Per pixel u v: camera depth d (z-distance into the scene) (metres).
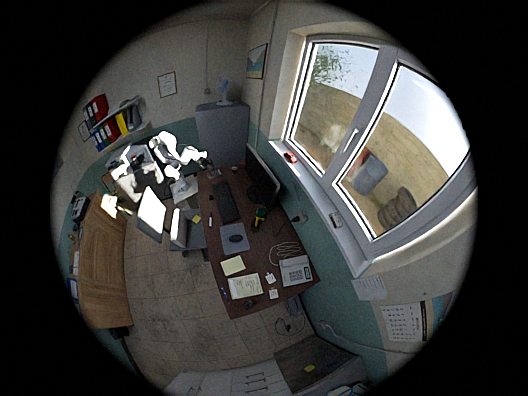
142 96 0.668
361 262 0.521
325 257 0.715
